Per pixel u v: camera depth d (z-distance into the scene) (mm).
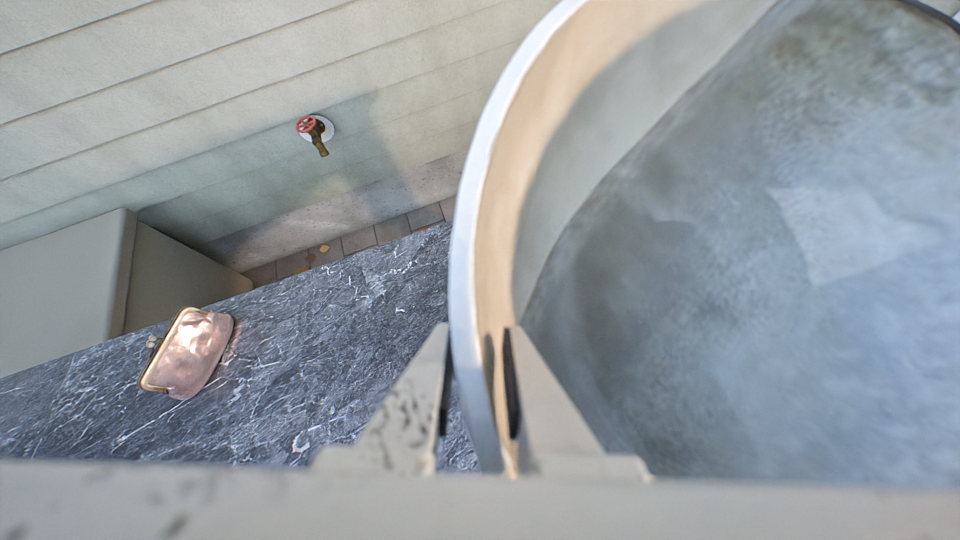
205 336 470
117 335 897
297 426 446
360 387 455
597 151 174
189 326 455
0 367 874
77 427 484
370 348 474
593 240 183
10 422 500
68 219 1080
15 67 749
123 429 474
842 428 166
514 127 115
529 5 980
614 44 142
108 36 754
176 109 914
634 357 178
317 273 533
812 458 162
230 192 1184
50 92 801
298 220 1402
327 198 1342
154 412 478
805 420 172
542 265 164
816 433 168
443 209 1557
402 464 58
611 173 185
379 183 1373
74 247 1003
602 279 184
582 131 163
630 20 138
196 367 463
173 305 1105
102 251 983
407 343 470
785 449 166
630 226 191
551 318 163
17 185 951
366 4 856
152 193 1095
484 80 1130
